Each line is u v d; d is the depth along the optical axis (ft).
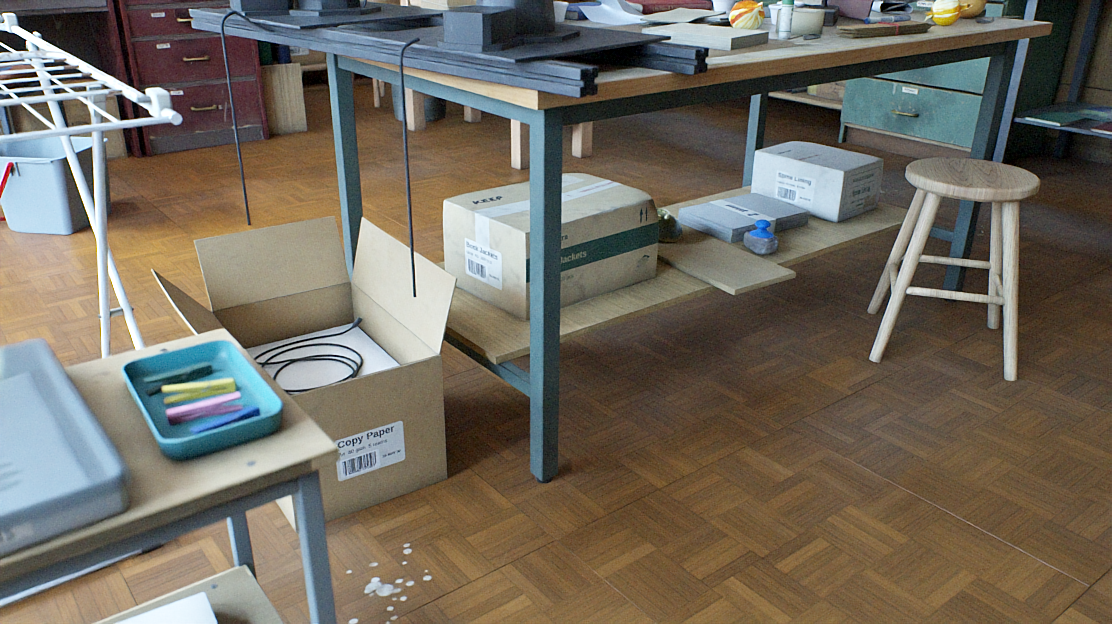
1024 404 6.573
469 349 5.930
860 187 8.203
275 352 5.964
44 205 9.620
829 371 7.019
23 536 2.368
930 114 12.685
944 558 4.990
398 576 4.814
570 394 6.647
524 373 5.552
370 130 14.532
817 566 4.919
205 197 11.085
